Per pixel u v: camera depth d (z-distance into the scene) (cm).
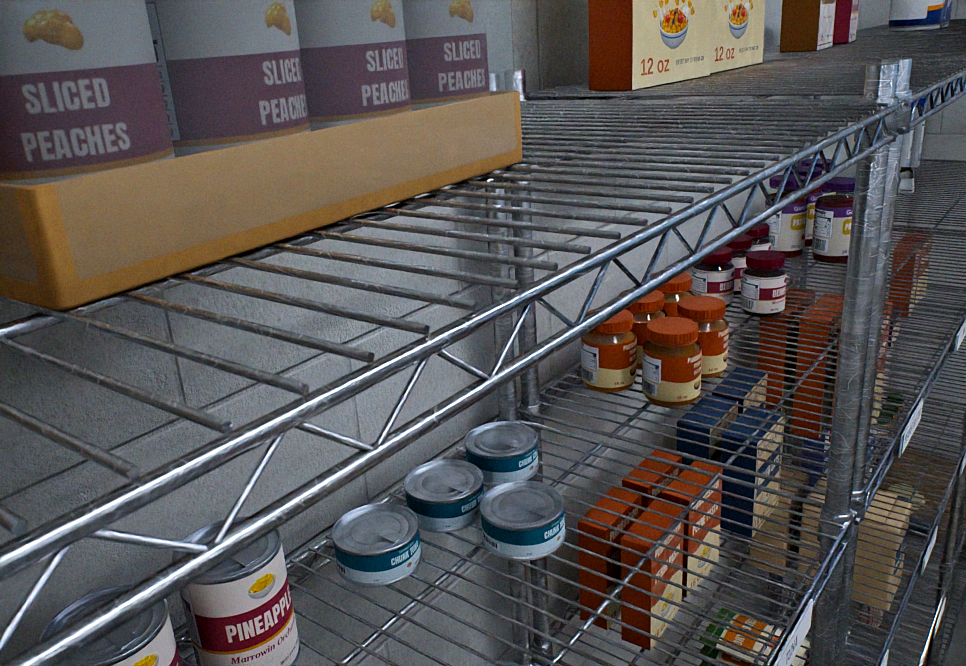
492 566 121.4
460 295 104.4
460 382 107.5
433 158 45.1
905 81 73.9
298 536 88.6
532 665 125.4
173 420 73.8
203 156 32.9
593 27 96.8
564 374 129.1
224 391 77.7
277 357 82.2
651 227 36.5
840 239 162.7
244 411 80.0
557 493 85.9
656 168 48.5
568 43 114.6
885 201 77.7
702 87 94.7
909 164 244.0
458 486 88.6
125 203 30.4
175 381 73.3
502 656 128.2
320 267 84.8
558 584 139.3
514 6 103.5
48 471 65.4
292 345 83.5
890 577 186.3
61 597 68.1
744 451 146.4
